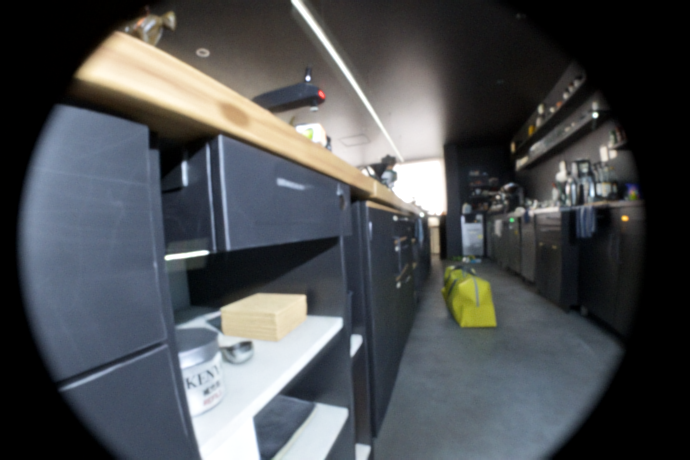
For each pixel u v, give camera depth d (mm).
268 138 255
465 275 2242
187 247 230
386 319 903
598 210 1487
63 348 114
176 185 225
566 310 1849
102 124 136
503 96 3073
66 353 115
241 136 223
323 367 603
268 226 265
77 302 124
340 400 595
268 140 255
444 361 1380
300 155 315
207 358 280
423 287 3072
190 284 733
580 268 1763
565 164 2755
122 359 149
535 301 2223
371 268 732
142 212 162
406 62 2393
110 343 138
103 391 130
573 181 1826
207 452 227
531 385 1068
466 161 5577
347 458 603
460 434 849
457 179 5213
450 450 783
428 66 2460
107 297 139
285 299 552
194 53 2028
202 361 276
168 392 170
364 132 4347
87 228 131
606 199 1521
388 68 2496
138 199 159
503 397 1019
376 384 749
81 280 127
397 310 1136
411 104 3343
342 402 593
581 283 1746
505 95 3043
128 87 130
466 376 1215
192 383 265
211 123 190
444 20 1791
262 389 322
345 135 4448
